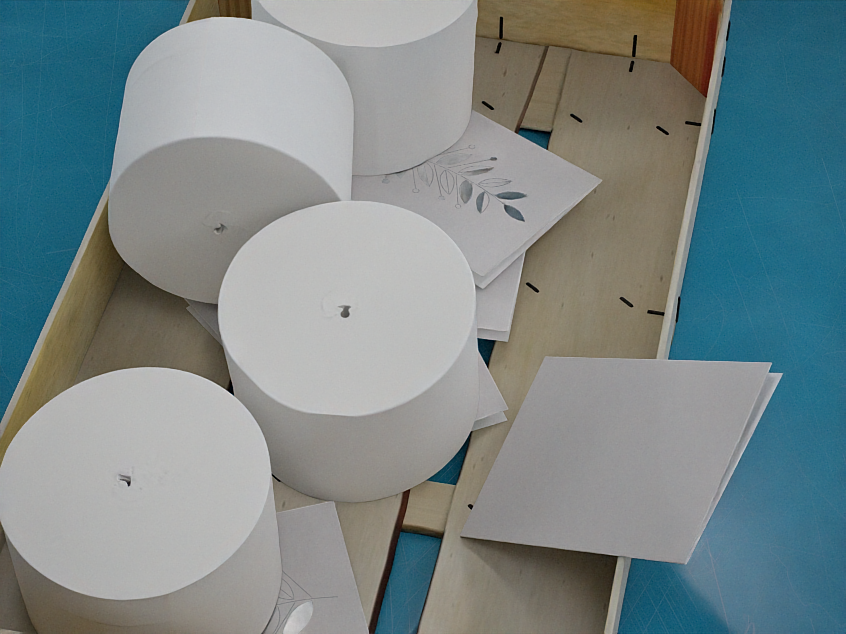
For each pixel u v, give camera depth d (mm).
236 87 1122
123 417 1032
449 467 1154
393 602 1096
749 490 1141
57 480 1009
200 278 1178
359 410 1047
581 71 1351
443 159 1263
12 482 1008
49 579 976
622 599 1072
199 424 1030
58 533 991
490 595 1088
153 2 1415
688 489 1020
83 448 1020
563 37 1358
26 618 1082
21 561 991
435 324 1072
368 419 1050
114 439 1024
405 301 1080
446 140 1262
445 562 1102
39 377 1124
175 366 1192
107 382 1045
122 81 1364
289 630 1070
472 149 1271
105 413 1033
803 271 1246
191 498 1003
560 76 1352
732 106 1341
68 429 1027
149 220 1144
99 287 1204
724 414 1034
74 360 1180
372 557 1104
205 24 1157
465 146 1273
